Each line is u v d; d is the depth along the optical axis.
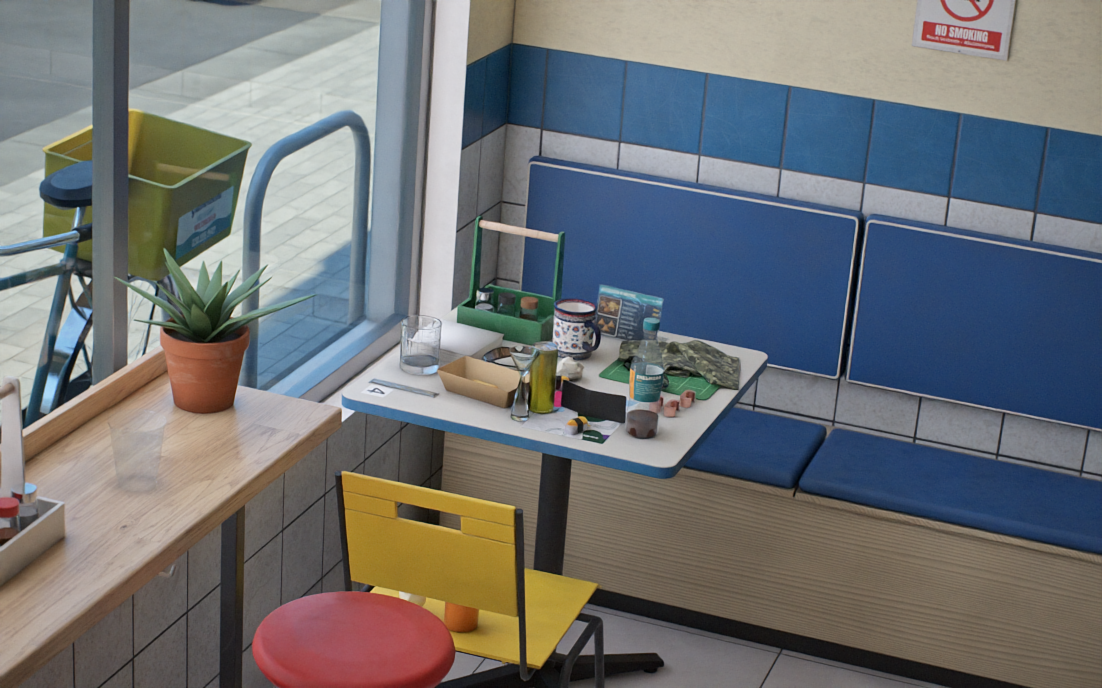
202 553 4.002
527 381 4.217
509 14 5.051
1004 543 4.569
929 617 4.687
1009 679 4.666
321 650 3.353
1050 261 4.749
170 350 3.459
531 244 5.188
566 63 5.068
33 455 3.293
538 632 3.922
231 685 3.756
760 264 4.996
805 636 4.838
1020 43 4.677
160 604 3.872
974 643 4.669
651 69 4.998
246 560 4.204
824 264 4.940
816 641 4.832
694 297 5.082
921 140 4.824
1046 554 4.543
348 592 3.559
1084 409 4.829
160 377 3.642
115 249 3.648
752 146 4.971
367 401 4.143
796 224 4.933
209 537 4.018
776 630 4.859
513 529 3.603
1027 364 4.844
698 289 5.071
